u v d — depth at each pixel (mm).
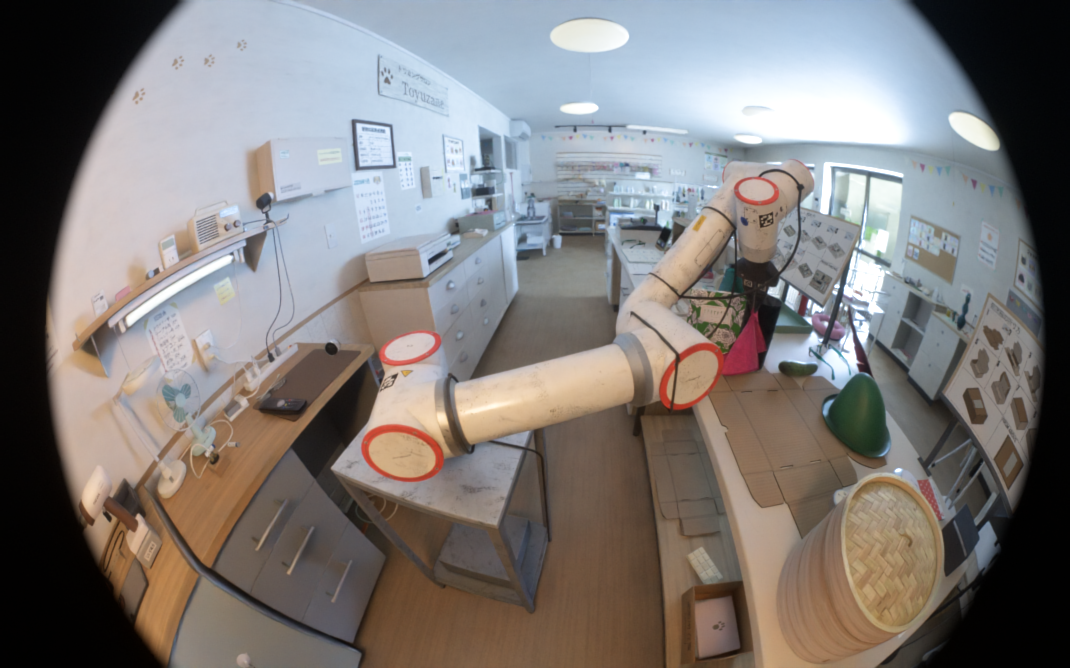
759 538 345
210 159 444
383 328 1534
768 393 642
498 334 2694
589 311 3034
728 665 447
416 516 1191
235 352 707
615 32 1242
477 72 2058
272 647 250
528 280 3961
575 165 6144
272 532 457
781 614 217
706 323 724
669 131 4723
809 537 267
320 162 907
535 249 5560
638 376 403
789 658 155
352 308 1401
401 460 370
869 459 389
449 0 854
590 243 5885
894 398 1419
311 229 1050
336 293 1272
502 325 2845
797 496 386
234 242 545
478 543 876
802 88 1363
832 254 689
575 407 405
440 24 1098
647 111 3616
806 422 535
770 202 353
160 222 318
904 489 190
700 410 626
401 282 1404
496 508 456
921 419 1116
